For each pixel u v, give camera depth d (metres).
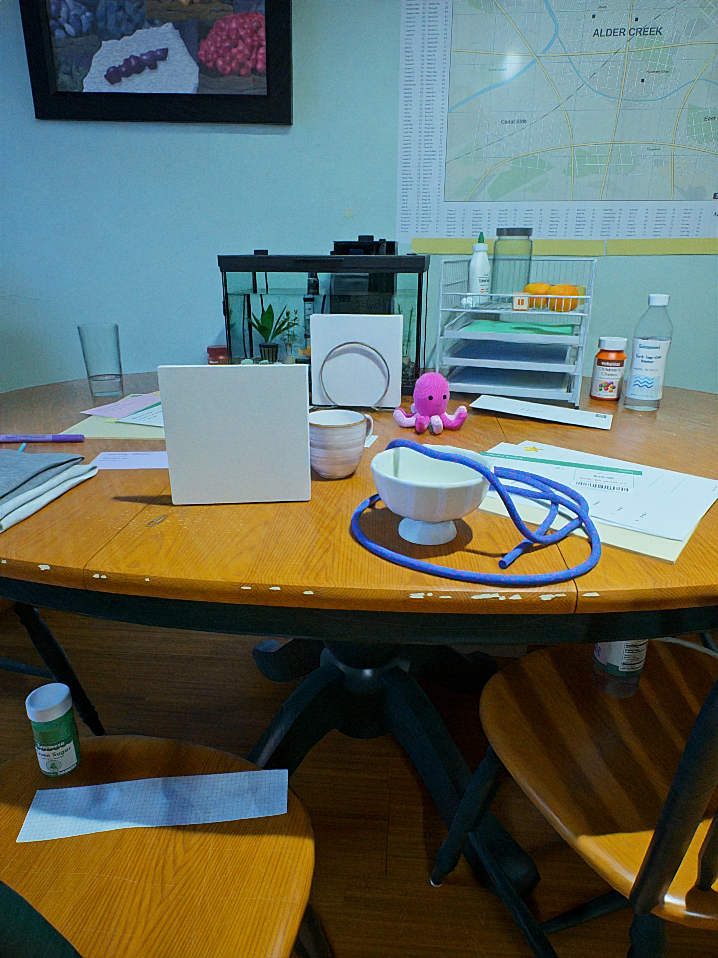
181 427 0.684
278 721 1.127
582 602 0.547
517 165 1.416
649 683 0.884
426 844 1.136
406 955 0.958
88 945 0.555
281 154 1.452
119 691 1.528
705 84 1.331
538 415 1.075
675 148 1.377
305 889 0.597
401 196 1.461
